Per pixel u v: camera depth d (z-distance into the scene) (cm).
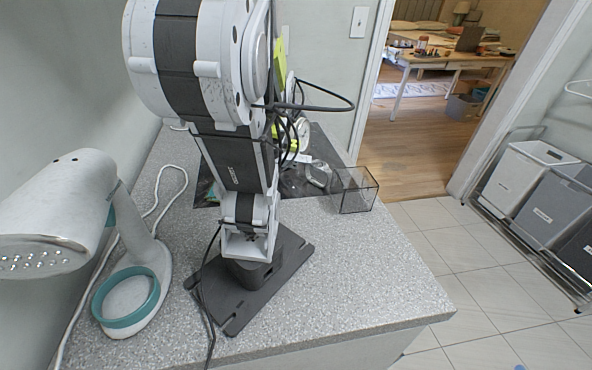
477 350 115.6
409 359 112.1
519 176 154.4
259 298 39.6
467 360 112.4
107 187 27.9
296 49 110.4
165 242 48.9
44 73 38.8
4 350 28.9
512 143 158.1
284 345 35.6
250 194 33.2
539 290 140.0
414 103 368.8
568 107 149.6
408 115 332.5
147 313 36.4
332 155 75.9
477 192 180.3
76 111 45.5
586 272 128.2
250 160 25.9
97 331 36.2
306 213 56.2
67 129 42.8
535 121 163.3
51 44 40.9
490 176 190.6
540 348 117.0
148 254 42.9
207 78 14.0
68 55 44.8
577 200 127.8
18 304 31.1
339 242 50.0
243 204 33.0
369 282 43.3
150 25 13.5
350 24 108.1
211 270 43.2
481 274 147.0
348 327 37.5
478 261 154.1
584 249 127.6
